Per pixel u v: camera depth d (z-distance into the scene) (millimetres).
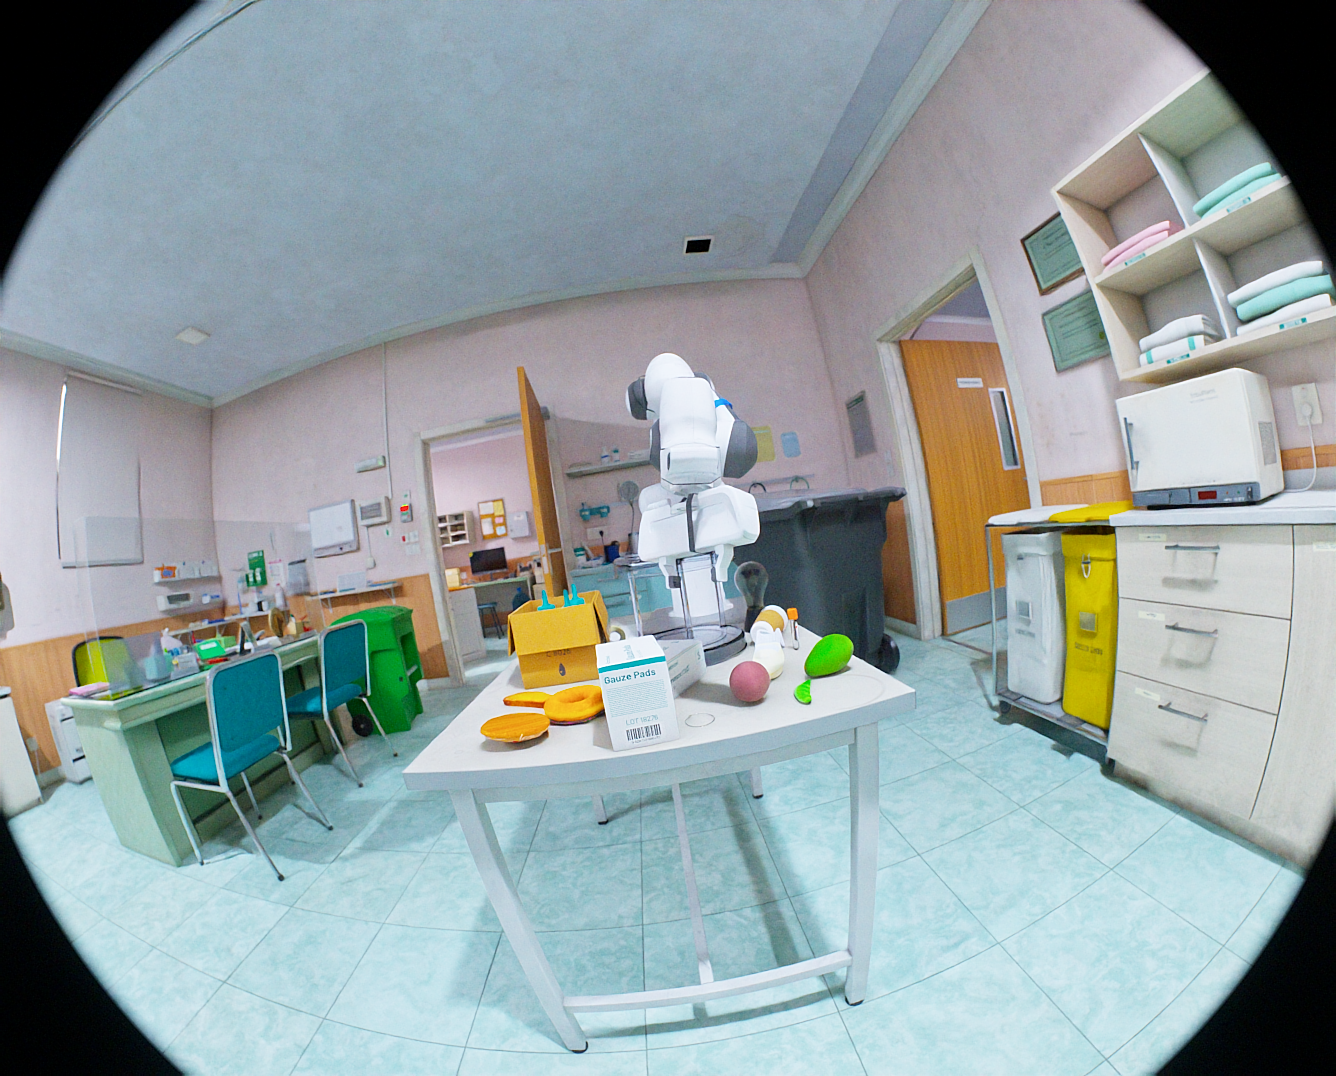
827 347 3655
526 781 521
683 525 650
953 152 1544
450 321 3519
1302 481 483
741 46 1187
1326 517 299
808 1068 482
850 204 2620
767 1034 585
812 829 1287
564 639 846
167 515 2737
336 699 1933
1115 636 1050
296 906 916
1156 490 844
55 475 1466
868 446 3306
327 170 1342
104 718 864
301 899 956
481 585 5581
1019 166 1219
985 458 2869
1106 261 871
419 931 922
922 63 1332
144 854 871
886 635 2472
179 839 979
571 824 1520
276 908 879
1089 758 1117
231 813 1333
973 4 857
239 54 556
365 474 3508
